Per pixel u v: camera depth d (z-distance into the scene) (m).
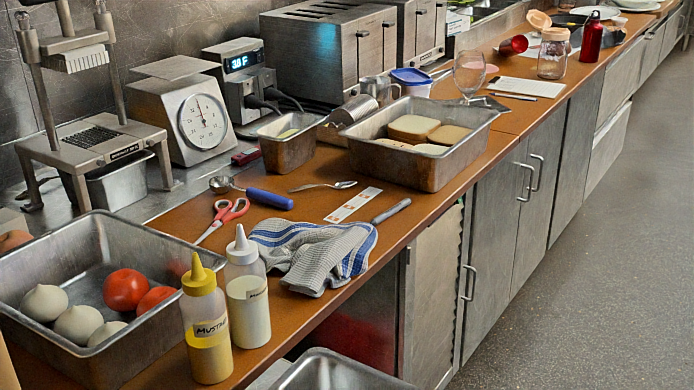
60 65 1.192
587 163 2.574
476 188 1.567
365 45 1.837
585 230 2.908
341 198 1.353
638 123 4.074
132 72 1.641
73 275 1.097
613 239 2.834
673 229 2.900
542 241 2.265
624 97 2.884
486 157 1.526
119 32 1.579
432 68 2.201
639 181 3.340
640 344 2.217
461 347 1.805
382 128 1.556
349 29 1.749
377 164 1.405
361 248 1.094
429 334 1.573
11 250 1.005
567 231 2.904
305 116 1.531
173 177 1.463
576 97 2.154
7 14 1.343
